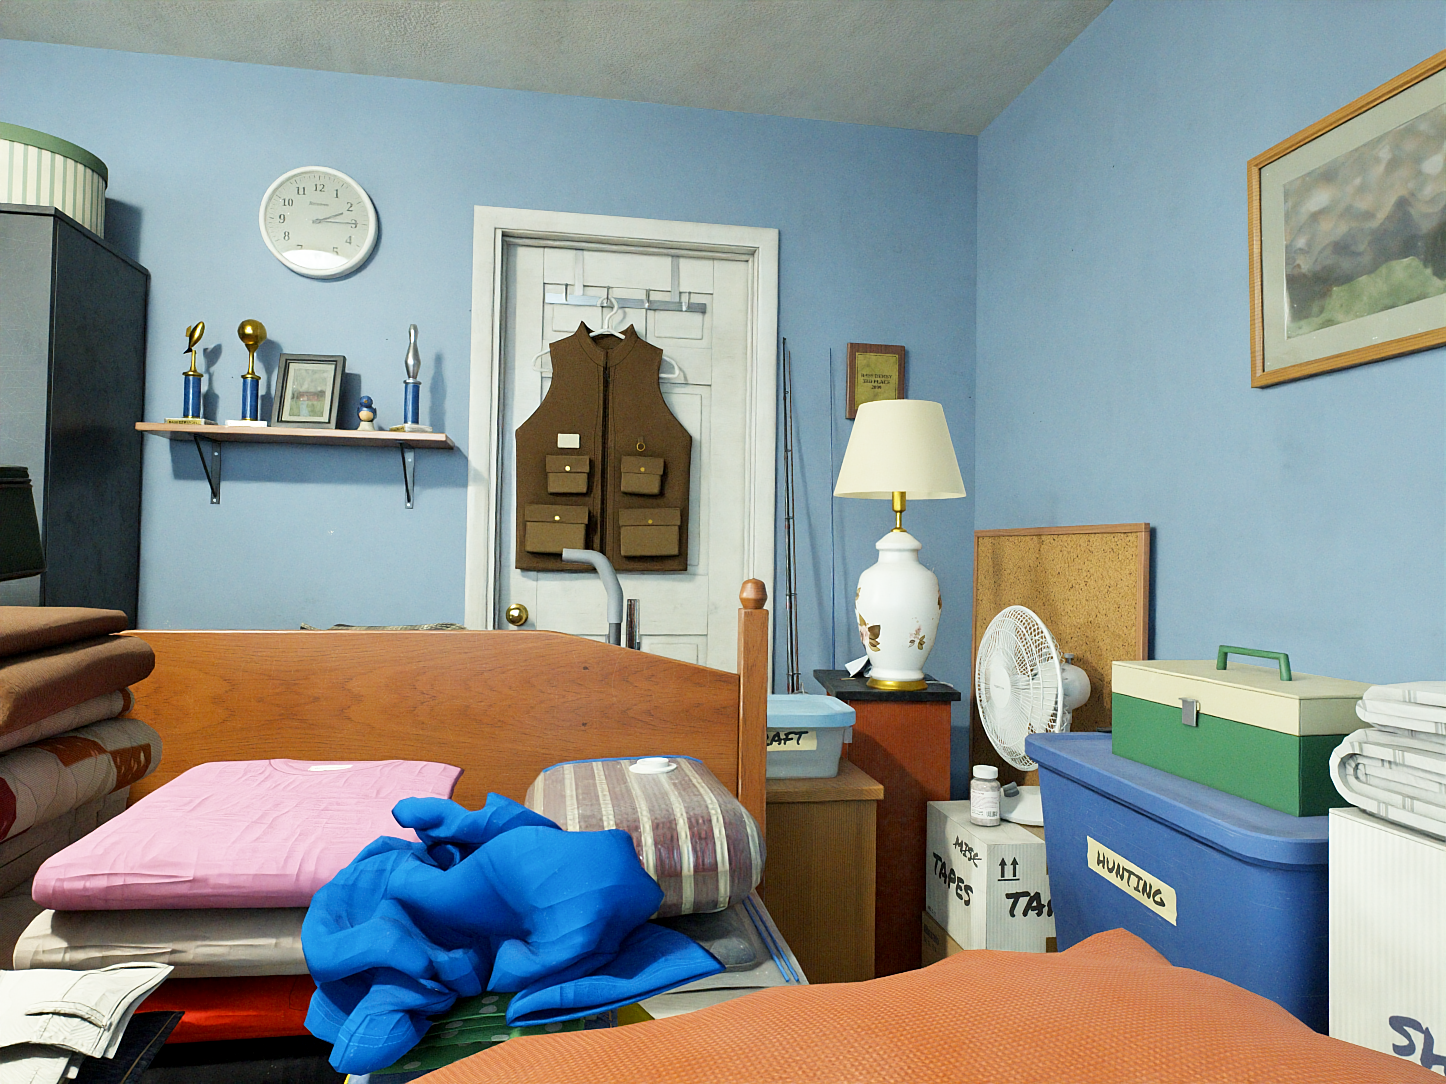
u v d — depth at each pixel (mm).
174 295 2480
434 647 1582
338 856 897
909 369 2834
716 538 2805
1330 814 979
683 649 2784
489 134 2633
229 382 2498
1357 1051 263
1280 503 1641
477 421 2594
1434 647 1347
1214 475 1809
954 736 2832
